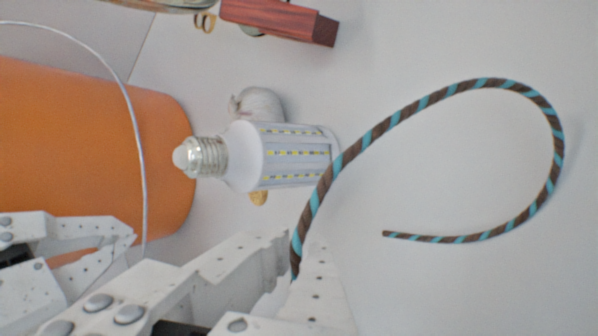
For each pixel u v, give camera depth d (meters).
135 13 0.505
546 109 0.178
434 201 0.250
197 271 0.119
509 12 0.215
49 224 0.237
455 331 0.242
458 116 0.237
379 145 0.278
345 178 0.300
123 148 0.382
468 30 0.231
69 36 0.401
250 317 0.088
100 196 0.366
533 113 0.208
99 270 0.247
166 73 0.501
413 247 0.261
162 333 0.090
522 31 0.211
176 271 0.100
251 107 0.319
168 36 0.494
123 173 0.380
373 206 0.283
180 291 0.095
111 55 0.541
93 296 0.089
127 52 0.548
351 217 0.297
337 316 0.097
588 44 0.190
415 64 0.256
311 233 0.327
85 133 0.357
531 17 0.207
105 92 0.398
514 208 0.216
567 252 0.199
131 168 0.386
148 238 0.450
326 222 0.315
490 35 0.222
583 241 0.194
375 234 0.282
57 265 0.387
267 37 0.359
